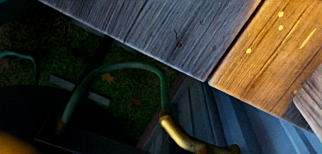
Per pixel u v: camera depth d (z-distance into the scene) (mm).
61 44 973
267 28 230
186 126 902
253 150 519
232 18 216
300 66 260
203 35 217
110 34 195
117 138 654
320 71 261
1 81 973
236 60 238
